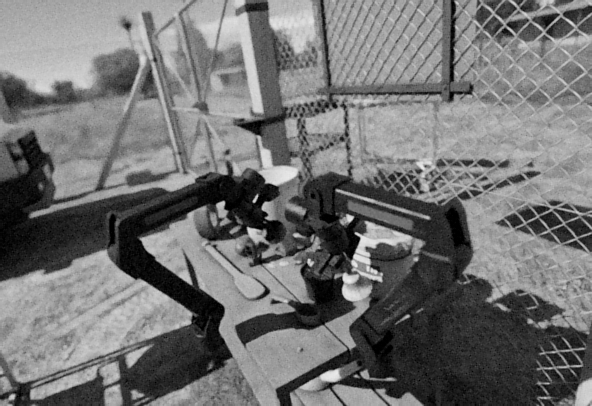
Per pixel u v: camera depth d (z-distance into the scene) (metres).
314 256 1.005
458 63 1.190
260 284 1.142
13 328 2.382
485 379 1.516
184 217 3.851
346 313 0.977
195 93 3.817
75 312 2.451
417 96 1.378
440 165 4.215
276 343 0.910
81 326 2.290
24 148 3.355
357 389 1.307
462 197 3.279
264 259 1.294
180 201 0.776
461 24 1.141
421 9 1.251
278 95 2.307
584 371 0.981
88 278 2.880
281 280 1.174
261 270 1.251
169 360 1.894
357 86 1.637
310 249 1.340
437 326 1.095
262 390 1.364
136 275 0.743
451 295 0.993
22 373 1.967
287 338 0.921
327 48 1.774
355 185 0.664
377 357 0.731
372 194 0.625
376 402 1.248
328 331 0.923
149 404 1.650
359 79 1.637
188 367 1.828
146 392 1.718
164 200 0.761
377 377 0.766
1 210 2.993
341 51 1.688
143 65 5.327
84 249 3.441
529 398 1.411
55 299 2.651
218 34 2.745
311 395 1.312
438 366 1.158
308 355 0.857
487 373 1.542
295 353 0.869
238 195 0.857
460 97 1.213
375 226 1.088
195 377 1.759
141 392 1.722
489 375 1.531
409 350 1.720
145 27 4.848
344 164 4.844
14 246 3.793
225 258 1.372
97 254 3.287
